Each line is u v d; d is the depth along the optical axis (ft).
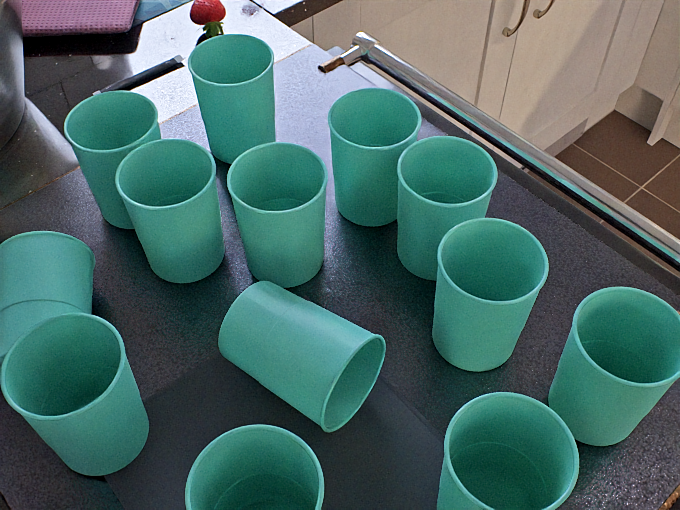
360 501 1.618
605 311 1.654
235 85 2.025
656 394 1.498
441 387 1.807
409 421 1.738
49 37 2.893
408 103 1.990
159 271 1.981
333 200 2.196
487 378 1.823
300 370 1.588
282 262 1.896
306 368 1.582
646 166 6.684
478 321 1.642
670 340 1.588
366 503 1.615
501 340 1.711
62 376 1.660
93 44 2.862
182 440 1.707
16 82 2.395
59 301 1.718
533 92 5.351
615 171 6.645
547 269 1.626
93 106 2.011
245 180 1.908
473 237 1.759
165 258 1.911
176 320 1.929
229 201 2.193
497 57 4.627
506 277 1.835
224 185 2.234
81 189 2.224
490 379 1.821
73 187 2.229
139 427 1.636
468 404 1.407
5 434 1.726
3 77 2.274
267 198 2.012
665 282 2.150
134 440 1.630
